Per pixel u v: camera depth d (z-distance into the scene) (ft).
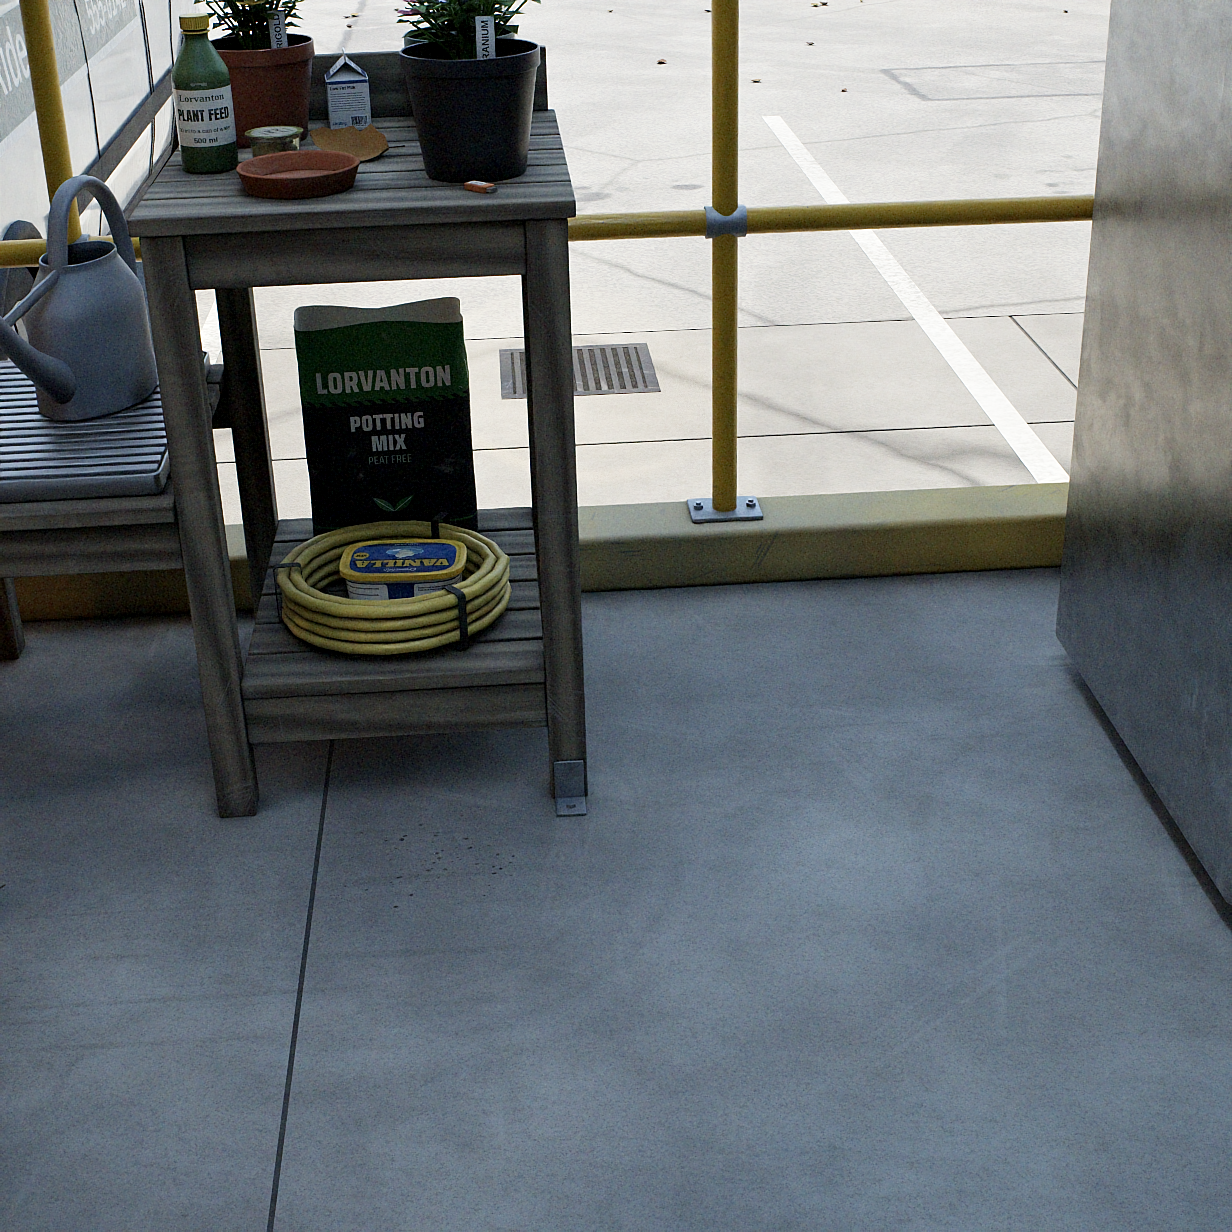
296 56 7.805
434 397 8.654
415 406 8.659
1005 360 20.132
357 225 6.912
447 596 7.882
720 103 9.123
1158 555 7.571
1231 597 6.817
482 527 9.225
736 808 8.009
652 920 7.278
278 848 7.810
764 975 6.941
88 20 20.043
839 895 7.399
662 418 18.717
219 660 7.695
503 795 8.154
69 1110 6.340
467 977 6.975
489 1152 6.111
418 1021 6.743
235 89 7.814
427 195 7.051
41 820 8.053
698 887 7.476
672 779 8.242
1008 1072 6.404
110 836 7.924
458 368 8.636
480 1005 6.820
